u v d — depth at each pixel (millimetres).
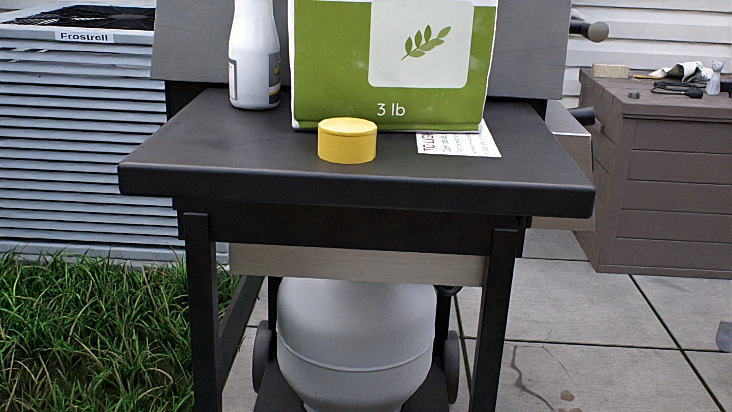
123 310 1905
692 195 2239
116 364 1636
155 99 1984
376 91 631
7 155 2061
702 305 2168
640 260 2328
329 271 931
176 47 778
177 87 810
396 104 637
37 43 1944
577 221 856
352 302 1229
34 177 2084
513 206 542
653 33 2670
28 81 1977
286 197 545
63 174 2086
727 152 2184
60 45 1942
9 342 1705
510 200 540
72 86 2000
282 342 1318
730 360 1888
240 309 1184
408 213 859
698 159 2195
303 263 927
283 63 781
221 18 765
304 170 542
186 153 568
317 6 599
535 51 767
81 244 2172
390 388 1280
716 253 2310
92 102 2001
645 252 2317
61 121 2027
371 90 630
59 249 2109
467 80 636
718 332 1971
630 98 2176
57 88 1992
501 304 894
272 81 700
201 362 940
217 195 546
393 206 545
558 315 2072
